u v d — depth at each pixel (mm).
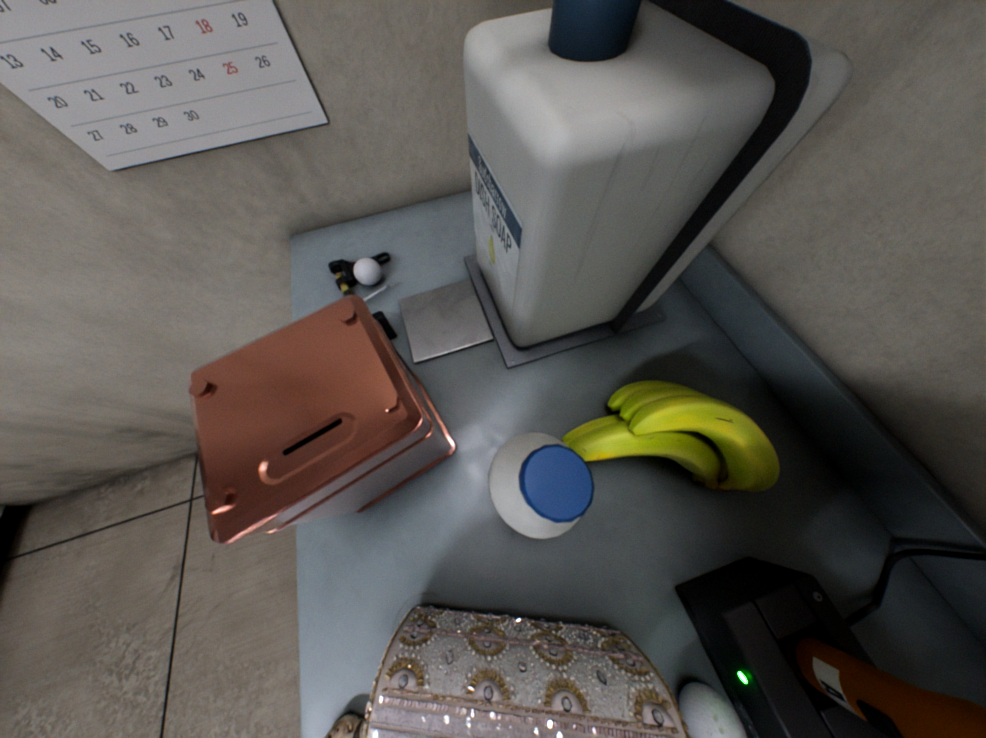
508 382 370
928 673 238
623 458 323
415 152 463
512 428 344
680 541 286
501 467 186
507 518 181
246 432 168
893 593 261
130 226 431
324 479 158
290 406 174
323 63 345
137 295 530
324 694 251
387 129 424
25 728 894
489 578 281
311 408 173
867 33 217
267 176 429
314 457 161
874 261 247
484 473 323
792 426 329
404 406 171
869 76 221
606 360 377
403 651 195
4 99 298
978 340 210
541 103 160
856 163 241
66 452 919
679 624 259
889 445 262
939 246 214
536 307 286
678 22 193
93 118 325
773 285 326
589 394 358
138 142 353
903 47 204
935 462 248
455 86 404
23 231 397
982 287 202
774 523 289
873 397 273
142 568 1067
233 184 425
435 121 434
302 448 163
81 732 884
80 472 1067
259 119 368
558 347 382
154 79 314
